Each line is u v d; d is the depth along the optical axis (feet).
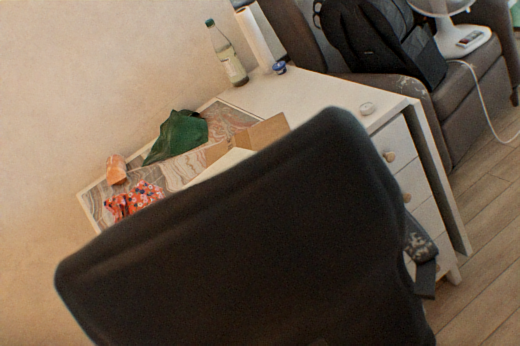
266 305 2.776
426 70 6.541
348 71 7.943
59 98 6.135
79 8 5.968
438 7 6.818
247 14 6.283
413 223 3.761
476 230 6.577
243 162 2.495
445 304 5.955
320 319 3.040
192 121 6.186
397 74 6.448
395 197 2.873
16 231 6.332
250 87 6.605
